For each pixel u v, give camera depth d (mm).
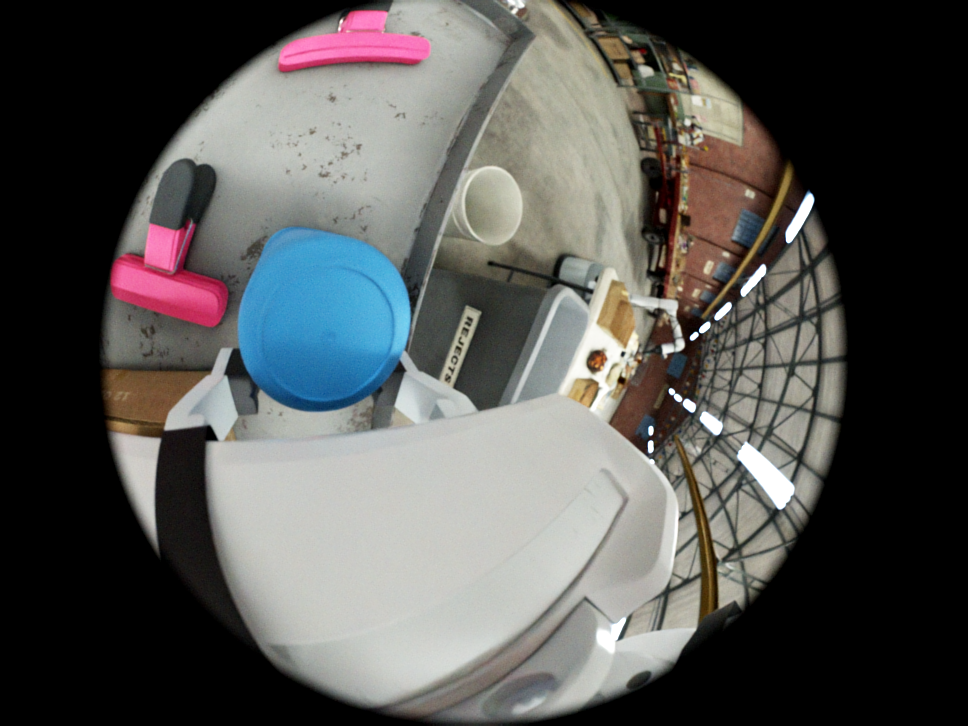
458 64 77
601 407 1515
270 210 76
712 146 1648
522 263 1496
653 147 2882
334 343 52
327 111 61
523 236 1387
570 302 555
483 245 1211
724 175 2126
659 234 3228
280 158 63
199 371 72
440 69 75
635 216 2974
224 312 78
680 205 2426
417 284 143
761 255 3163
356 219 116
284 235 58
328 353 51
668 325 17520
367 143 91
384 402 88
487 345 587
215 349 80
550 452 63
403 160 113
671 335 17294
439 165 129
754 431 3844
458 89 95
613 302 717
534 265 1594
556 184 1364
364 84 60
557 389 693
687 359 16037
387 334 61
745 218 2768
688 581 2134
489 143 891
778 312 2915
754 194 1607
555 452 64
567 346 678
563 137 1167
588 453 69
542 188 1295
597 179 1706
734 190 2225
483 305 607
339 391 57
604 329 784
